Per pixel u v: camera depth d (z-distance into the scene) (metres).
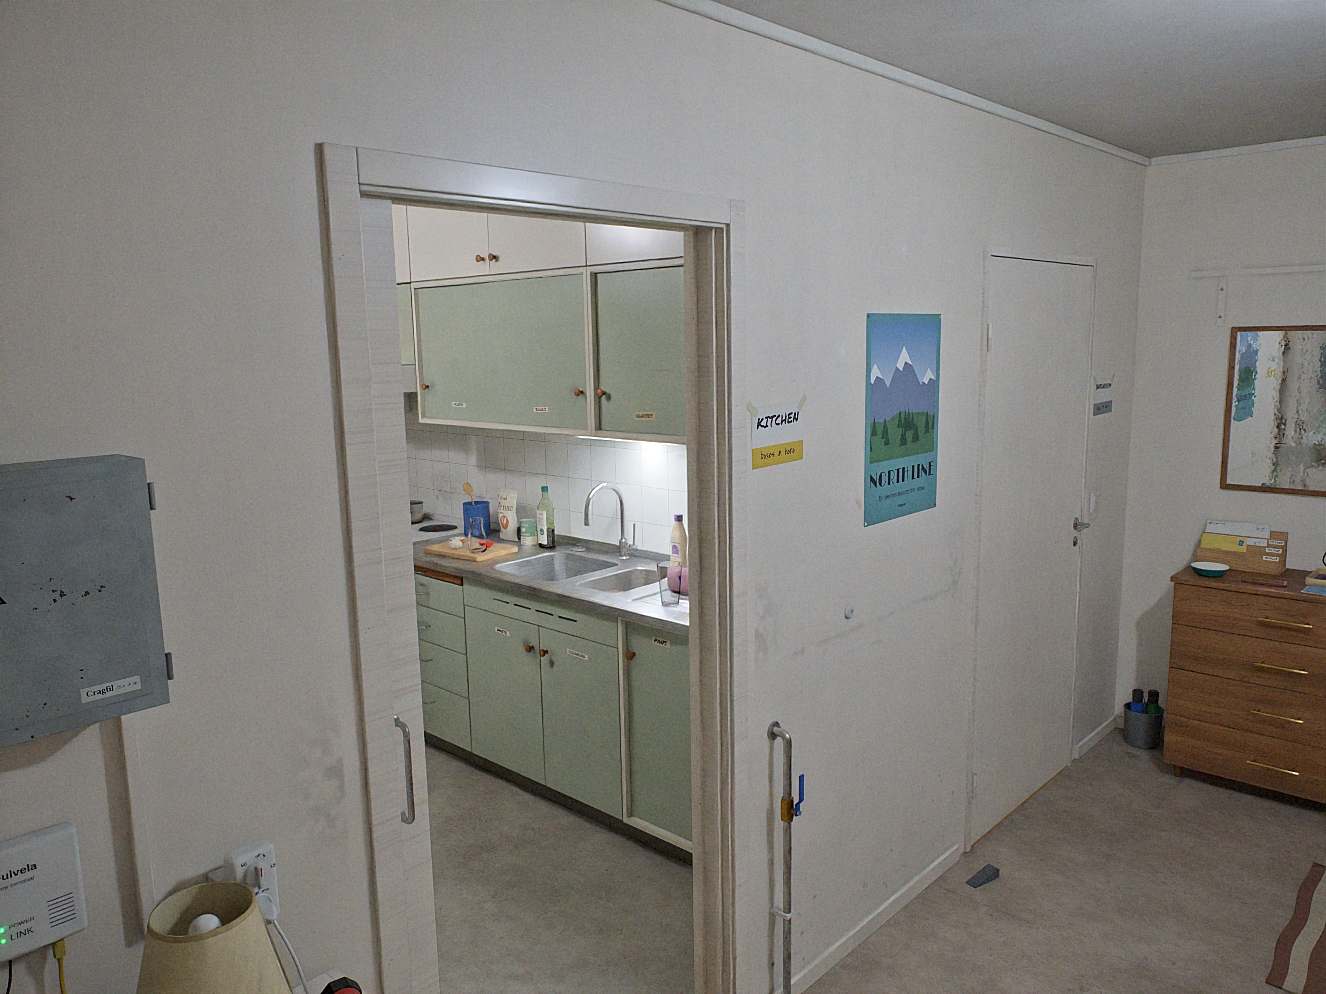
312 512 1.543
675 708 3.279
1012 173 3.220
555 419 3.831
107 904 1.376
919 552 3.005
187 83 1.349
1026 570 3.592
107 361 1.310
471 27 1.670
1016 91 2.915
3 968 1.288
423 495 5.141
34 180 1.229
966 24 2.269
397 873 1.711
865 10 2.157
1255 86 2.911
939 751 3.236
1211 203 3.978
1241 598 3.697
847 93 2.494
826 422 2.568
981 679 3.398
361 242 1.547
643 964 2.864
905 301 2.801
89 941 1.363
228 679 1.471
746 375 2.305
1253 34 2.391
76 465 1.209
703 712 2.436
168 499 1.383
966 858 3.406
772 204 2.315
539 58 1.780
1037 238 3.409
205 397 1.407
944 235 2.929
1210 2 2.149
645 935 3.003
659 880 3.305
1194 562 3.910
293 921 1.587
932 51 2.482
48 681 1.207
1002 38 2.384
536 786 3.947
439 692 4.224
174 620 1.405
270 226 1.452
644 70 1.973
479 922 3.086
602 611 3.397
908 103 2.711
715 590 2.340
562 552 4.221
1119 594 4.405
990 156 3.096
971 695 3.352
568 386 3.754
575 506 4.327
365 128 1.547
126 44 1.290
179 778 1.432
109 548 1.243
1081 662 4.133
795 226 2.389
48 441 1.268
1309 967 2.777
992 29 2.311
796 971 2.719
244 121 1.410
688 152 2.089
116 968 1.393
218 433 1.425
